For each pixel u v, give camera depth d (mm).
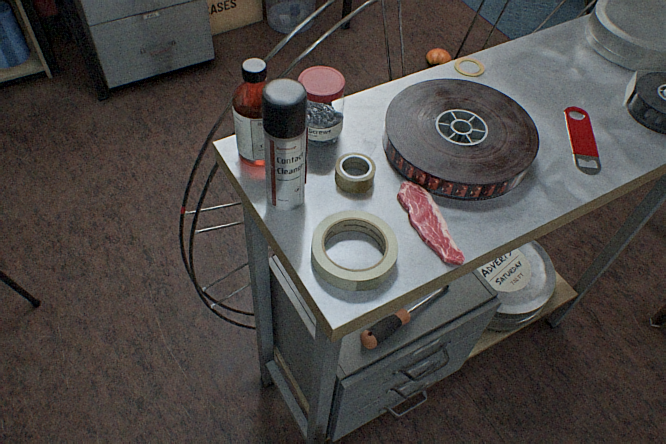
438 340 1012
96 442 1376
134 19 1958
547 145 822
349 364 954
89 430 1393
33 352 1512
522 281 1369
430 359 1093
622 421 1466
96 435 1386
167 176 1925
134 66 2093
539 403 1487
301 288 674
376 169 777
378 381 1014
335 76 742
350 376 949
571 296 1462
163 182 1907
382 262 651
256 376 1498
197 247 1748
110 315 1590
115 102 2147
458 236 711
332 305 641
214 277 1683
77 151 1979
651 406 1495
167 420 1416
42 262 1689
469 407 1471
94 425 1401
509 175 732
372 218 691
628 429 1454
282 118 596
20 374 1473
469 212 736
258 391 1473
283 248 687
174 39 2096
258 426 1417
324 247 660
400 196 735
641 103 848
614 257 1332
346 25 2500
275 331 1269
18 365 1487
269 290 1092
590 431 1447
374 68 2350
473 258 690
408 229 714
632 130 851
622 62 944
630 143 833
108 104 2138
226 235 1781
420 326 1005
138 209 1830
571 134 834
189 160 1976
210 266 1707
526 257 1415
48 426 1394
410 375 1010
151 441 1383
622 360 1574
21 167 1921
